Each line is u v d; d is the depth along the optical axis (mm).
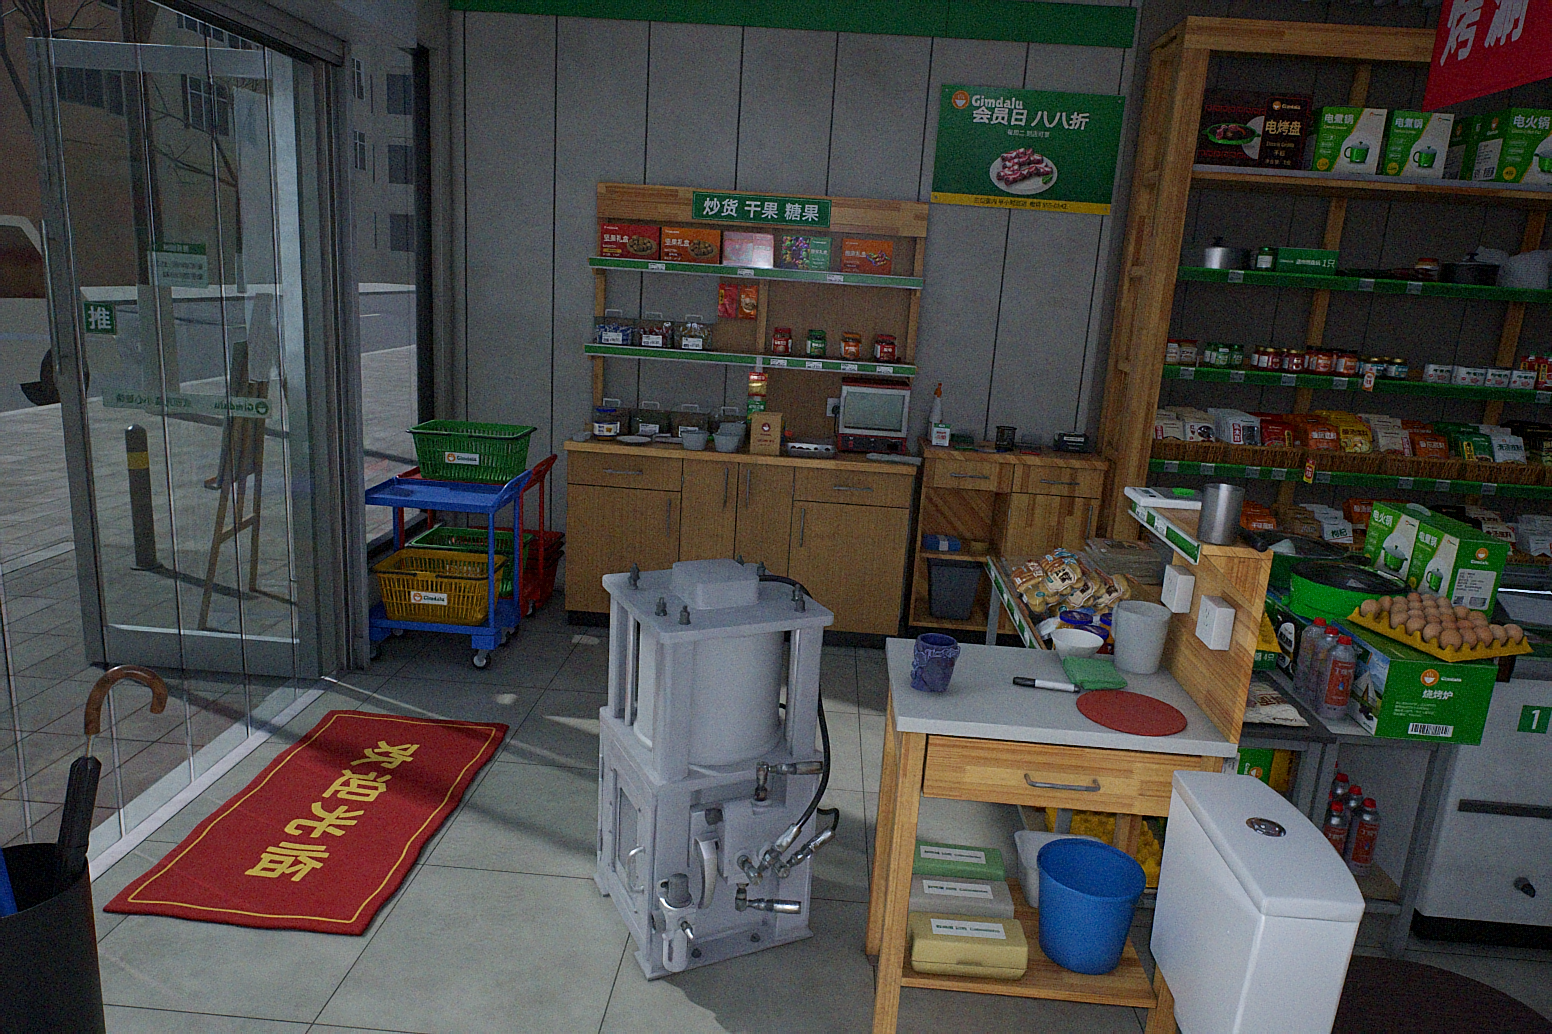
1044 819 2844
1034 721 1955
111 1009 2158
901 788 1986
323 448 3713
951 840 3026
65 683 3684
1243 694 1891
